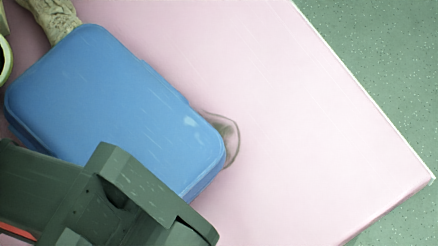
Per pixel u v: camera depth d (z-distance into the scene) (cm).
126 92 113.1
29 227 73.0
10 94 112.1
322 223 118.6
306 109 122.6
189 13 125.0
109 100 112.7
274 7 126.3
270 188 119.3
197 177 111.5
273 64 124.0
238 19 125.4
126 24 123.8
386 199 120.2
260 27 125.3
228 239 117.0
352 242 139.5
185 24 124.5
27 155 75.8
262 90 122.8
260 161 120.2
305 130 121.8
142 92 113.3
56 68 113.2
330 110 122.9
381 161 121.5
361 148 121.8
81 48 114.2
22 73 113.4
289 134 121.5
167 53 123.2
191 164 111.3
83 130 111.4
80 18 123.5
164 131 112.2
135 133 111.8
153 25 124.1
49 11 120.0
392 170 121.3
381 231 197.6
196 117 113.2
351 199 119.8
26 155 75.8
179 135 112.2
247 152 120.3
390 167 121.4
